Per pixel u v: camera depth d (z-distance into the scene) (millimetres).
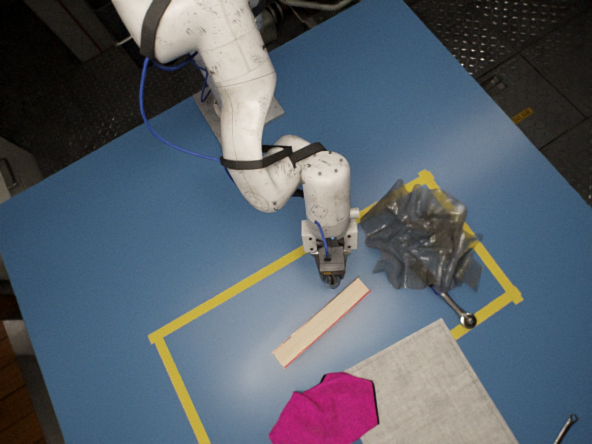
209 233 935
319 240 668
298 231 918
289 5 1785
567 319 812
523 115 1748
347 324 848
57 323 905
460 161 932
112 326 891
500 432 764
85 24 1885
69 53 2078
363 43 1052
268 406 815
